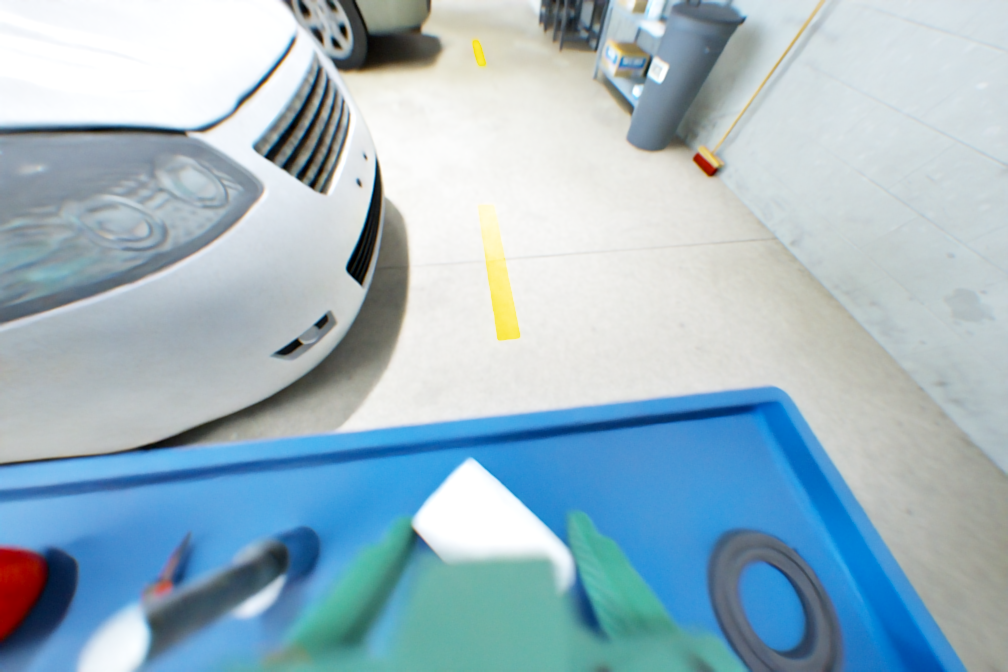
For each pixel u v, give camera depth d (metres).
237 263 0.460
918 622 0.118
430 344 1.053
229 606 0.095
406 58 2.653
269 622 0.119
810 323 1.241
